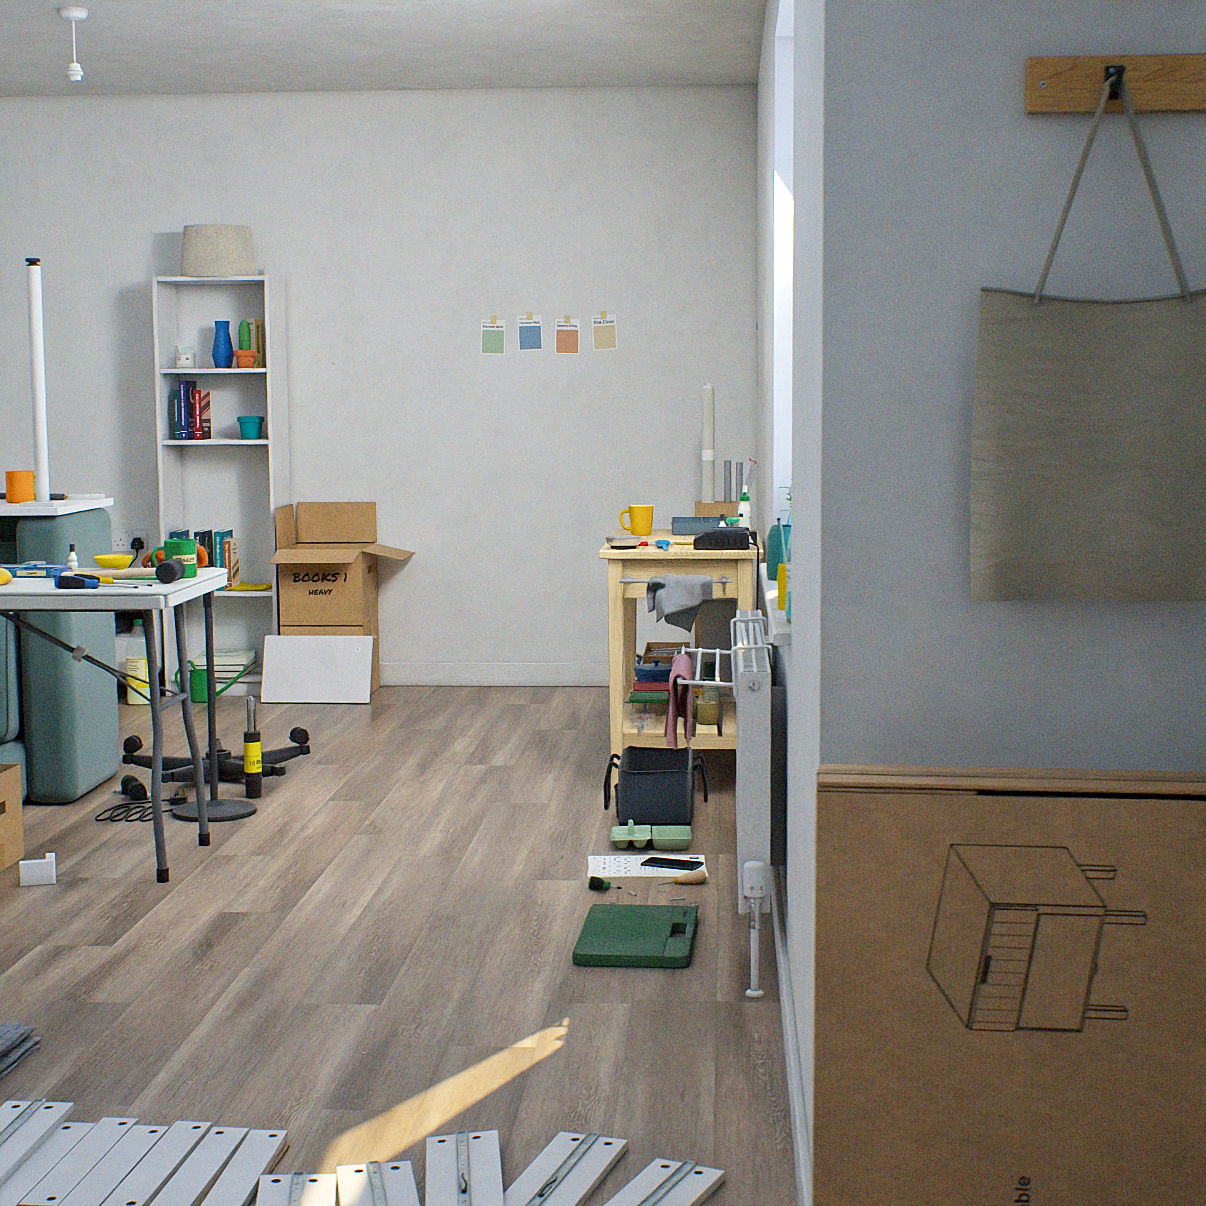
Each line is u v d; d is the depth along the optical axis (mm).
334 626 7796
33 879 4702
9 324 7774
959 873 2191
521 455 7698
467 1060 3461
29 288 5471
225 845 5105
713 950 4125
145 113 7642
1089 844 2170
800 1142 2834
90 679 5723
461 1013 3721
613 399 7648
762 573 4772
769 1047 3518
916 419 2475
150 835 5226
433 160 7588
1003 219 2440
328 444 7744
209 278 7405
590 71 7153
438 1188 2854
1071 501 2407
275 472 7504
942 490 2483
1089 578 2418
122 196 7685
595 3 5885
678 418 7640
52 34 6336
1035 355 2400
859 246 2455
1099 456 2404
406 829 5276
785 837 3960
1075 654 2496
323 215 7641
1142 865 2162
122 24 6171
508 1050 3512
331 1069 3420
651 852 4997
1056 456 2400
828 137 2442
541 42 6545
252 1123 3171
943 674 2510
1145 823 2161
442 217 7611
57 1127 3104
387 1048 3527
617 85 7490
